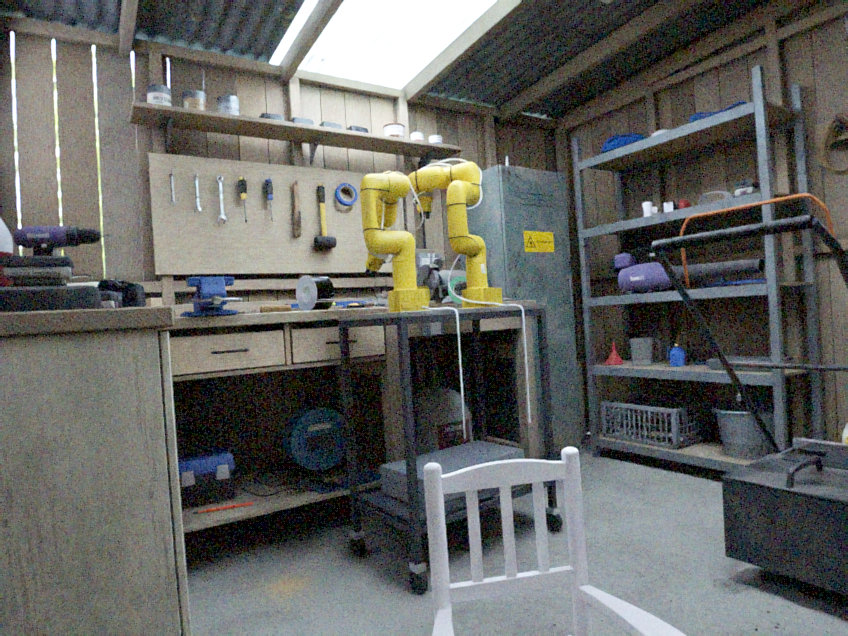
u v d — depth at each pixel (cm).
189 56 236.1
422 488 174.4
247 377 250.3
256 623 151.4
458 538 202.9
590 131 345.1
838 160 231.7
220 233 240.0
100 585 95.5
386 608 155.9
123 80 225.4
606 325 343.6
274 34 242.3
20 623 88.8
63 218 212.6
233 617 155.2
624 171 319.6
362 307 211.7
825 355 240.6
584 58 278.3
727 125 245.0
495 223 284.3
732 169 271.2
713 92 276.7
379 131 292.1
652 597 151.8
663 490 239.5
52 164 211.0
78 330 94.2
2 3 198.7
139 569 99.0
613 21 258.7
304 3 221.2
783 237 248.7
